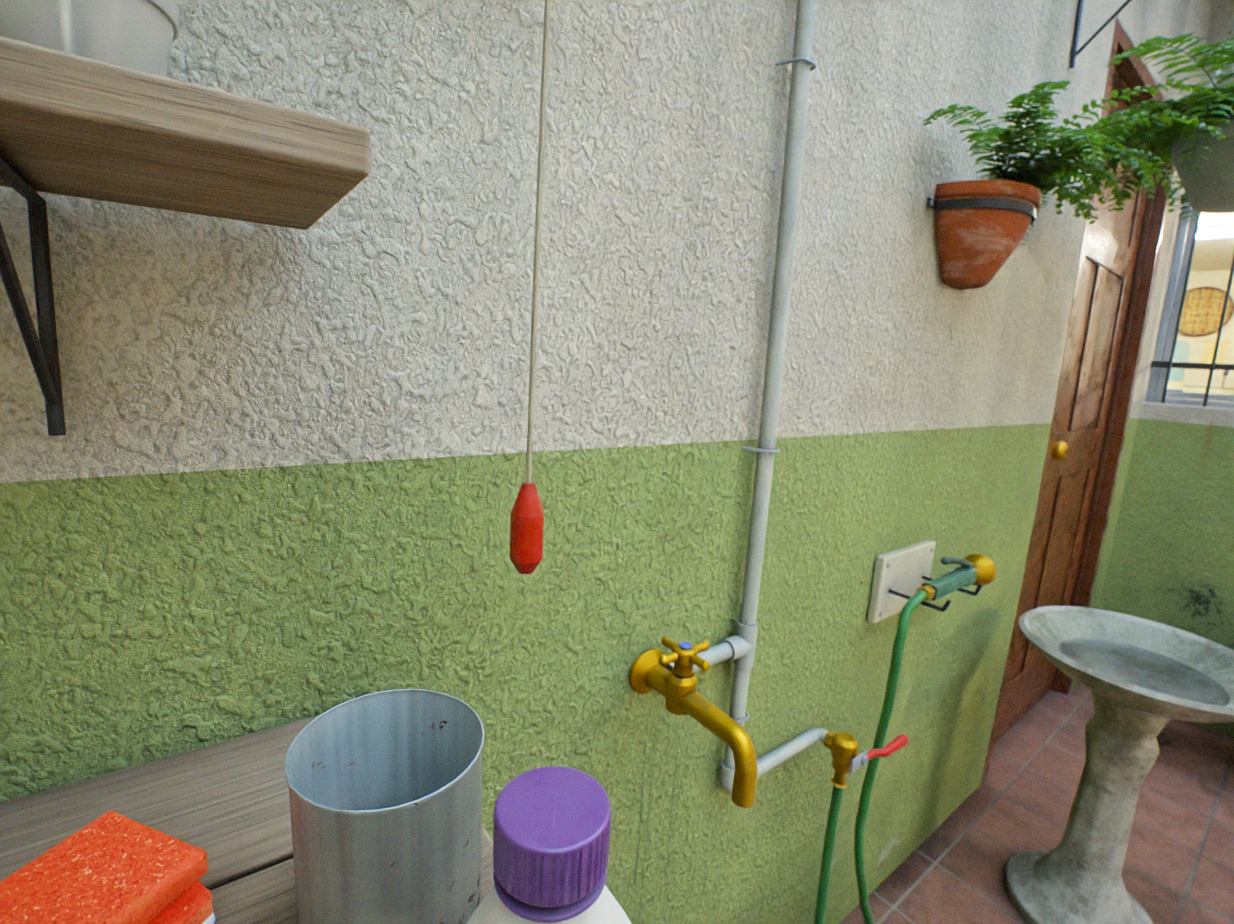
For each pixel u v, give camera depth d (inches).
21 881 9.50
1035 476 56.07
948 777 56.03
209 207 12.95
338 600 17.93
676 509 26.25
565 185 20.21
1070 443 68.10
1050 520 69.33
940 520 43.87
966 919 46.86
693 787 30.69
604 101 20.55
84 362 13.35
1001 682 61.07
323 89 15.33
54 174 10.60
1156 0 56.60
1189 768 67.08
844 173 29.60
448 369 18.84
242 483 15.81
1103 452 77.50
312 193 11.39
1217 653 44.34
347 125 9.73
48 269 12.22
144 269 13.74
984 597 52.95
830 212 29.42
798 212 27.91
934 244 36.41
